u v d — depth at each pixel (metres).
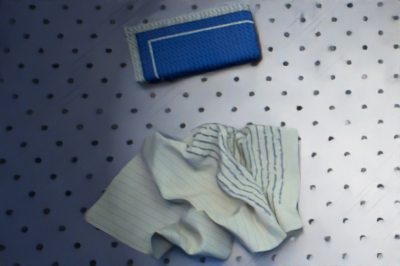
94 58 0.581
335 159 0.542
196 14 0.574
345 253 0.519
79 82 0.574
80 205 0.538
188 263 0.518
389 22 0.582
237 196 0.503
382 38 0.577
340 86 0.564
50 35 0.590
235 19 0.570
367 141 0.546
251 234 0.492
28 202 0.540
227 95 0.565
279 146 0.542
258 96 0.564
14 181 0.547
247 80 0.569
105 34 0.589
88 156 0.551
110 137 0.556
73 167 0.549
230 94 0.565
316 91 0.566
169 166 0.519
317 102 0.560
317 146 0.546
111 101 0.567
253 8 0.592
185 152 0.513
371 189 0.532
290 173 0.537
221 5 0.595
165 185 0.516
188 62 0.559
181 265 0.518
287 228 0.499
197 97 0.566
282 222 0.502
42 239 0.530
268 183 0.535
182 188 0.525
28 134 0.560
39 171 0.549
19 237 0.531
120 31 0.589
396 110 0.554
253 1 0.595
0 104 0.570
